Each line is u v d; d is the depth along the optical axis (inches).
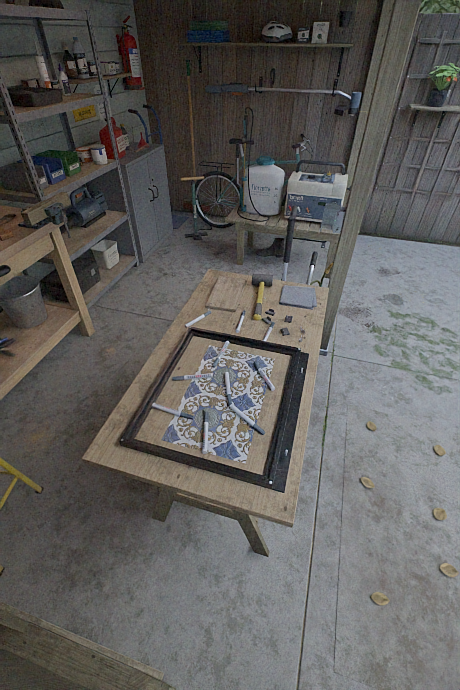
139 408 42.61
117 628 51.25
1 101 68.60
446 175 131.33
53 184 88.90
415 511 63.92
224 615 52.45
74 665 46.22
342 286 80.07
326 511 63.98
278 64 122.69
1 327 88.64
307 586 55.51
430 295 117.50
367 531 61.31
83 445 74.07
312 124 131.47
